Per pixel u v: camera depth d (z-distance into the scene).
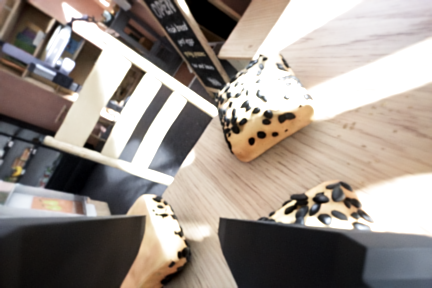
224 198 0.195
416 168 0.110
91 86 0.569
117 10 2.348
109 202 2.340
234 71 1.609
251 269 0.069
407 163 0.113
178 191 0.250
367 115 0.136
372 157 0.125
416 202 0.105
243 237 0.076
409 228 0.103
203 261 0.183
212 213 0.198
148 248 0.165
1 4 2.560
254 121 0.156
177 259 0.158
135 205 0.200
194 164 0.248
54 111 3.315
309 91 0.175
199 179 0.231
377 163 0.122
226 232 0.092
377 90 0.138
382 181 0.117
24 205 0.745
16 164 3.167
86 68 3.271
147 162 0.710
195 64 1.354
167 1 0.958
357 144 0.134
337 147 0.142
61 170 3.072
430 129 0.112
